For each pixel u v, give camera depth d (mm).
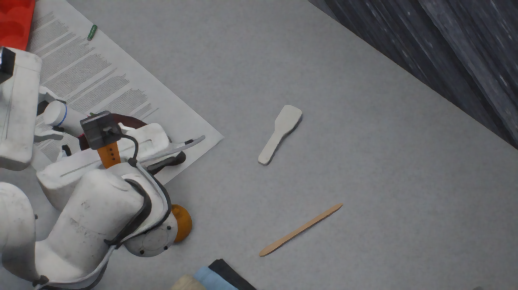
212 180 1290
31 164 1286
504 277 1212
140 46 1468
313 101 1412
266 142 1346
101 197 779
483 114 1383
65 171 953
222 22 1523
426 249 1235
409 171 1328
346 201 1281
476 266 1221
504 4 1181
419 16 1348
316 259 1211
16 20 1433
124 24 1502
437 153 1356
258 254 1209
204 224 1236
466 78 1357
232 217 1248
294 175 1307
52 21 1494
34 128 982
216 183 1287
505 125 1357
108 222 792
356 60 1483
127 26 1499
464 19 1268
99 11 1520
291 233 1230
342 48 1500
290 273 1193
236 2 1561
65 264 801
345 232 1244
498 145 1376
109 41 1471
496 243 1250
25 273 724
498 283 1205
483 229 1265
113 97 1386
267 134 1357
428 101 1430
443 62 1377
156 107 1378
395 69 1475
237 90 1416
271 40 1501
